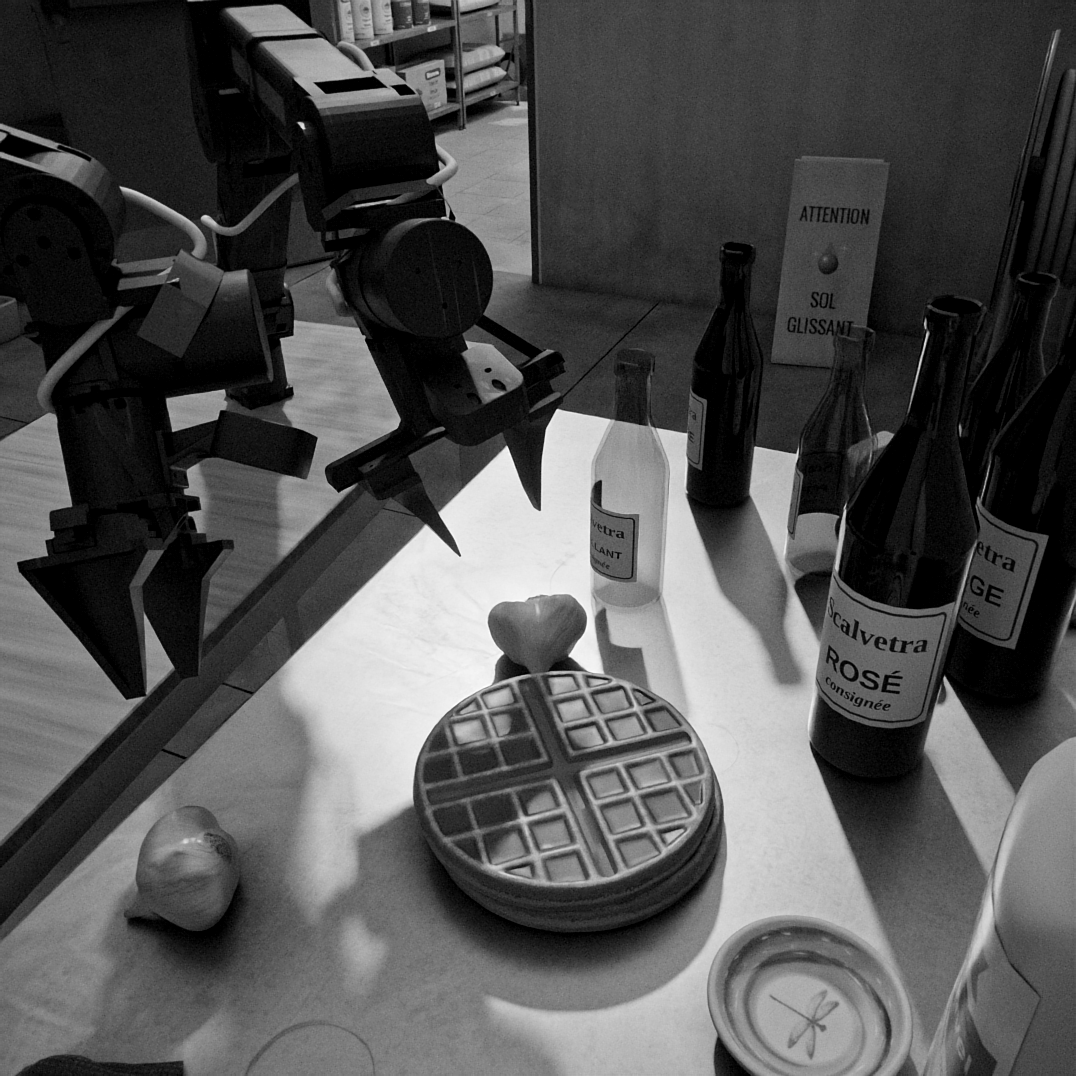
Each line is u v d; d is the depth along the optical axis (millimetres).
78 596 509
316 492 920
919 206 3281
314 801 633
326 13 3980
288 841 607
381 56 6299
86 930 559
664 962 536
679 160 3529
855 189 3108
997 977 315
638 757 605
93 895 578
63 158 509
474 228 4640
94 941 553
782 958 525
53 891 581
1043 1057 307
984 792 629
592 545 770
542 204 3828
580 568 837
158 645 742
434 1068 491
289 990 526
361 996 523
